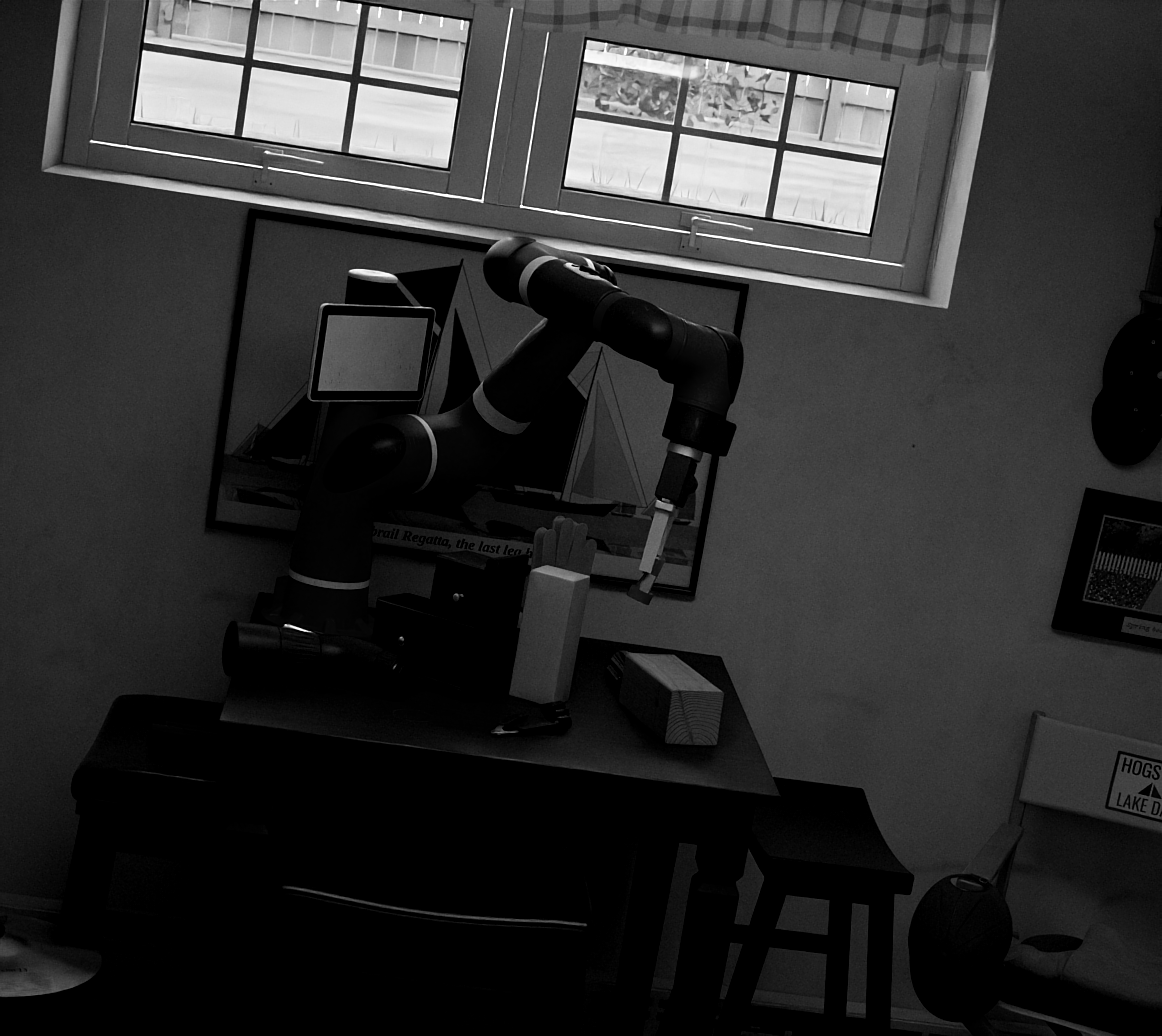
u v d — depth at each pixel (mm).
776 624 4650
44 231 4429
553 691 3962
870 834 4127
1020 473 4618
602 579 4595
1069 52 4466
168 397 4501
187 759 3954
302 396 4503
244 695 3761
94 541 4547
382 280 4104
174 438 4517
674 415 3699
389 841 3739
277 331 4477
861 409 4577
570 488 4565
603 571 4600
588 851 4252
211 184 4666
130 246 4443
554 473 4557
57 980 3644
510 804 3720
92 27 4596
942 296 4606
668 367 3658
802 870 3874
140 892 4686
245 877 3697
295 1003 3525
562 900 3580
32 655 4583
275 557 4571
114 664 4595
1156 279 4540
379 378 4168
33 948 3719
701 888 3743
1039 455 4613
